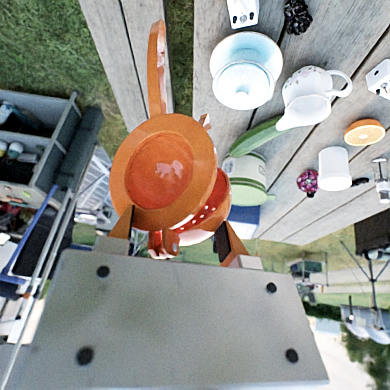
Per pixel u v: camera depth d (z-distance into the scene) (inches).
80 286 4.23
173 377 3.79
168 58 31.96
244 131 24.29
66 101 64.02
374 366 1789.78
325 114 16.48
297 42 15.46
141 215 7.15
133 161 8.21
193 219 9.89
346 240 148.13
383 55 15.33
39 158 68.08
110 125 78.02
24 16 48.25
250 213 40.17
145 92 38.07
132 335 3.99
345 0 13.03
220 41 16.23
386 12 13.23
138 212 7.22
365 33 14.35
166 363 3.88
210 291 5.03
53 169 61.76
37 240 76.04
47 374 3.32
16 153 61.47
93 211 102.29
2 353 153.74
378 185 23.82
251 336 4.67
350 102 19.00
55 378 3.32
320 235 51.10
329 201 35.61
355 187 30.75
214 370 4.05
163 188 8.76
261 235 58.77
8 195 62.74
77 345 3.65
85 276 4.38
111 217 161.04
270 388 4.31
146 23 28.07
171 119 7.61
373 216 47.83
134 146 7.96
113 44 31.26
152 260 5.06
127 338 3.94
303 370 4.57
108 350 3.74
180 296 4.73
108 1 26.54
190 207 6.56
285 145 25.25
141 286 4.60
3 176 71.82
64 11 46.37
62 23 48.68
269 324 4.98
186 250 273.76
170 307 4.52
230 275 5.48
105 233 161.57
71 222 94.49
